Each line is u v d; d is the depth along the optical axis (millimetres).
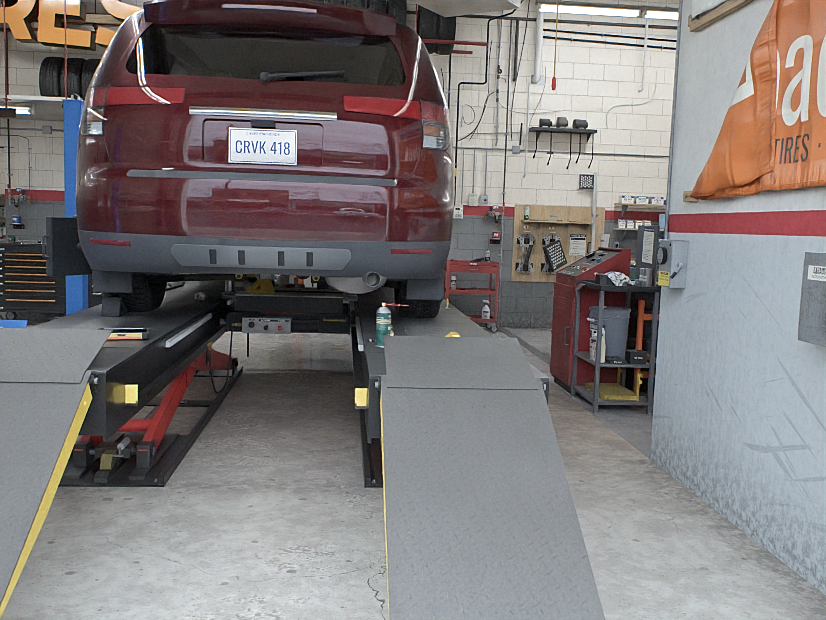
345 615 2692
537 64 10188
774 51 3310
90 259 3867
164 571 2980
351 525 3497
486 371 2955
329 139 3702
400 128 3793
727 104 3821
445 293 10575
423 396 2811
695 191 3991
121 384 3022
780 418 3298
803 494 3122
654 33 10451
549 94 10414
